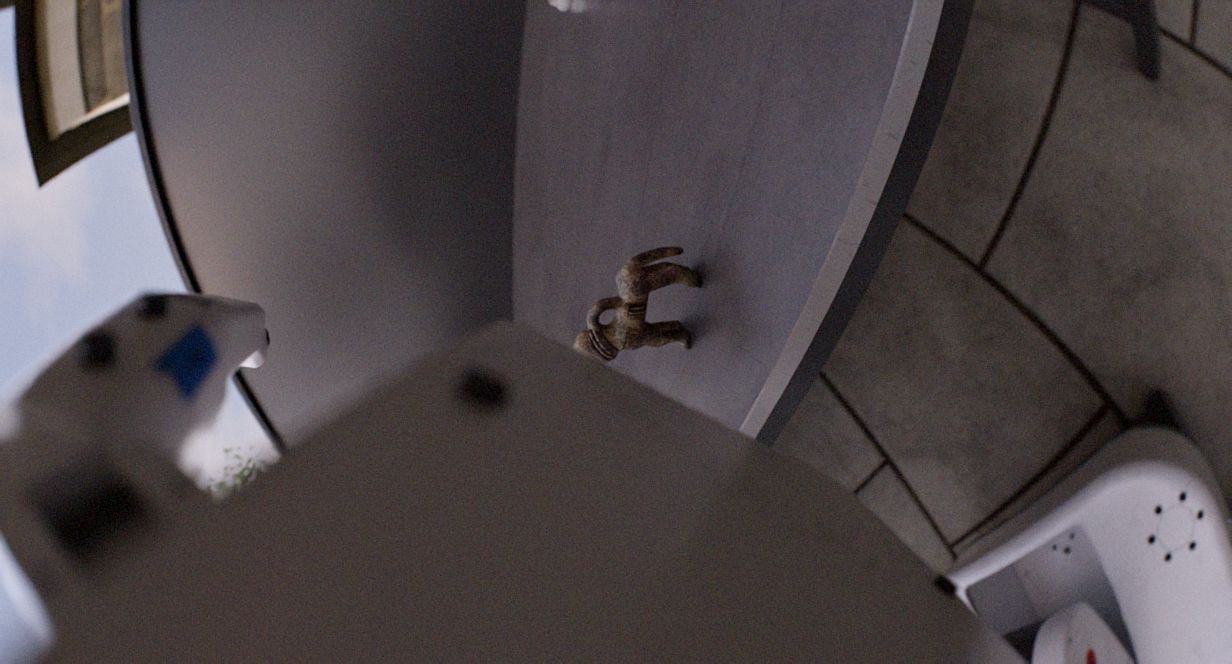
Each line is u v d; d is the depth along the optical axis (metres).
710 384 0.224
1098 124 0.252
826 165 0.124
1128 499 0.170
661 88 0.214
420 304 0.873
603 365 0.070
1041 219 0.430
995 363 0.581
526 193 0.648
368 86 0.524
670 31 0.189
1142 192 0.215
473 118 0.637
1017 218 0.478
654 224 0.256
